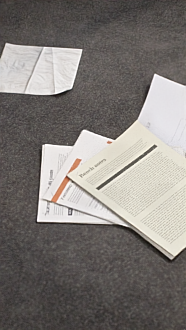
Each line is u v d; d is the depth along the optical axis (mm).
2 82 1734
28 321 1257
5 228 1411
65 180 1492
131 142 1558
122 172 1500
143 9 1955
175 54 1805
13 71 1764
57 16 1935
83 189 1473
